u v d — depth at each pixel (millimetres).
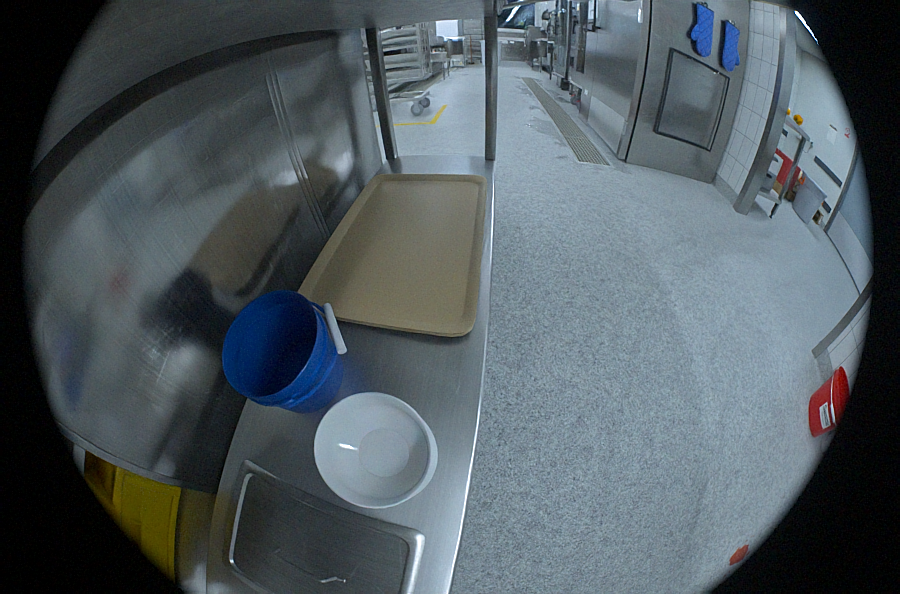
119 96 91
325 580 124
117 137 113
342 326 464
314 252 647
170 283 242
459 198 722
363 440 271
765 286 635
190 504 170
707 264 790
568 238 950
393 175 819
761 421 280
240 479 229
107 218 124
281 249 517
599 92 1596
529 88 3283
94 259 105
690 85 920
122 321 147
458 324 441
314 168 605
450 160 923
